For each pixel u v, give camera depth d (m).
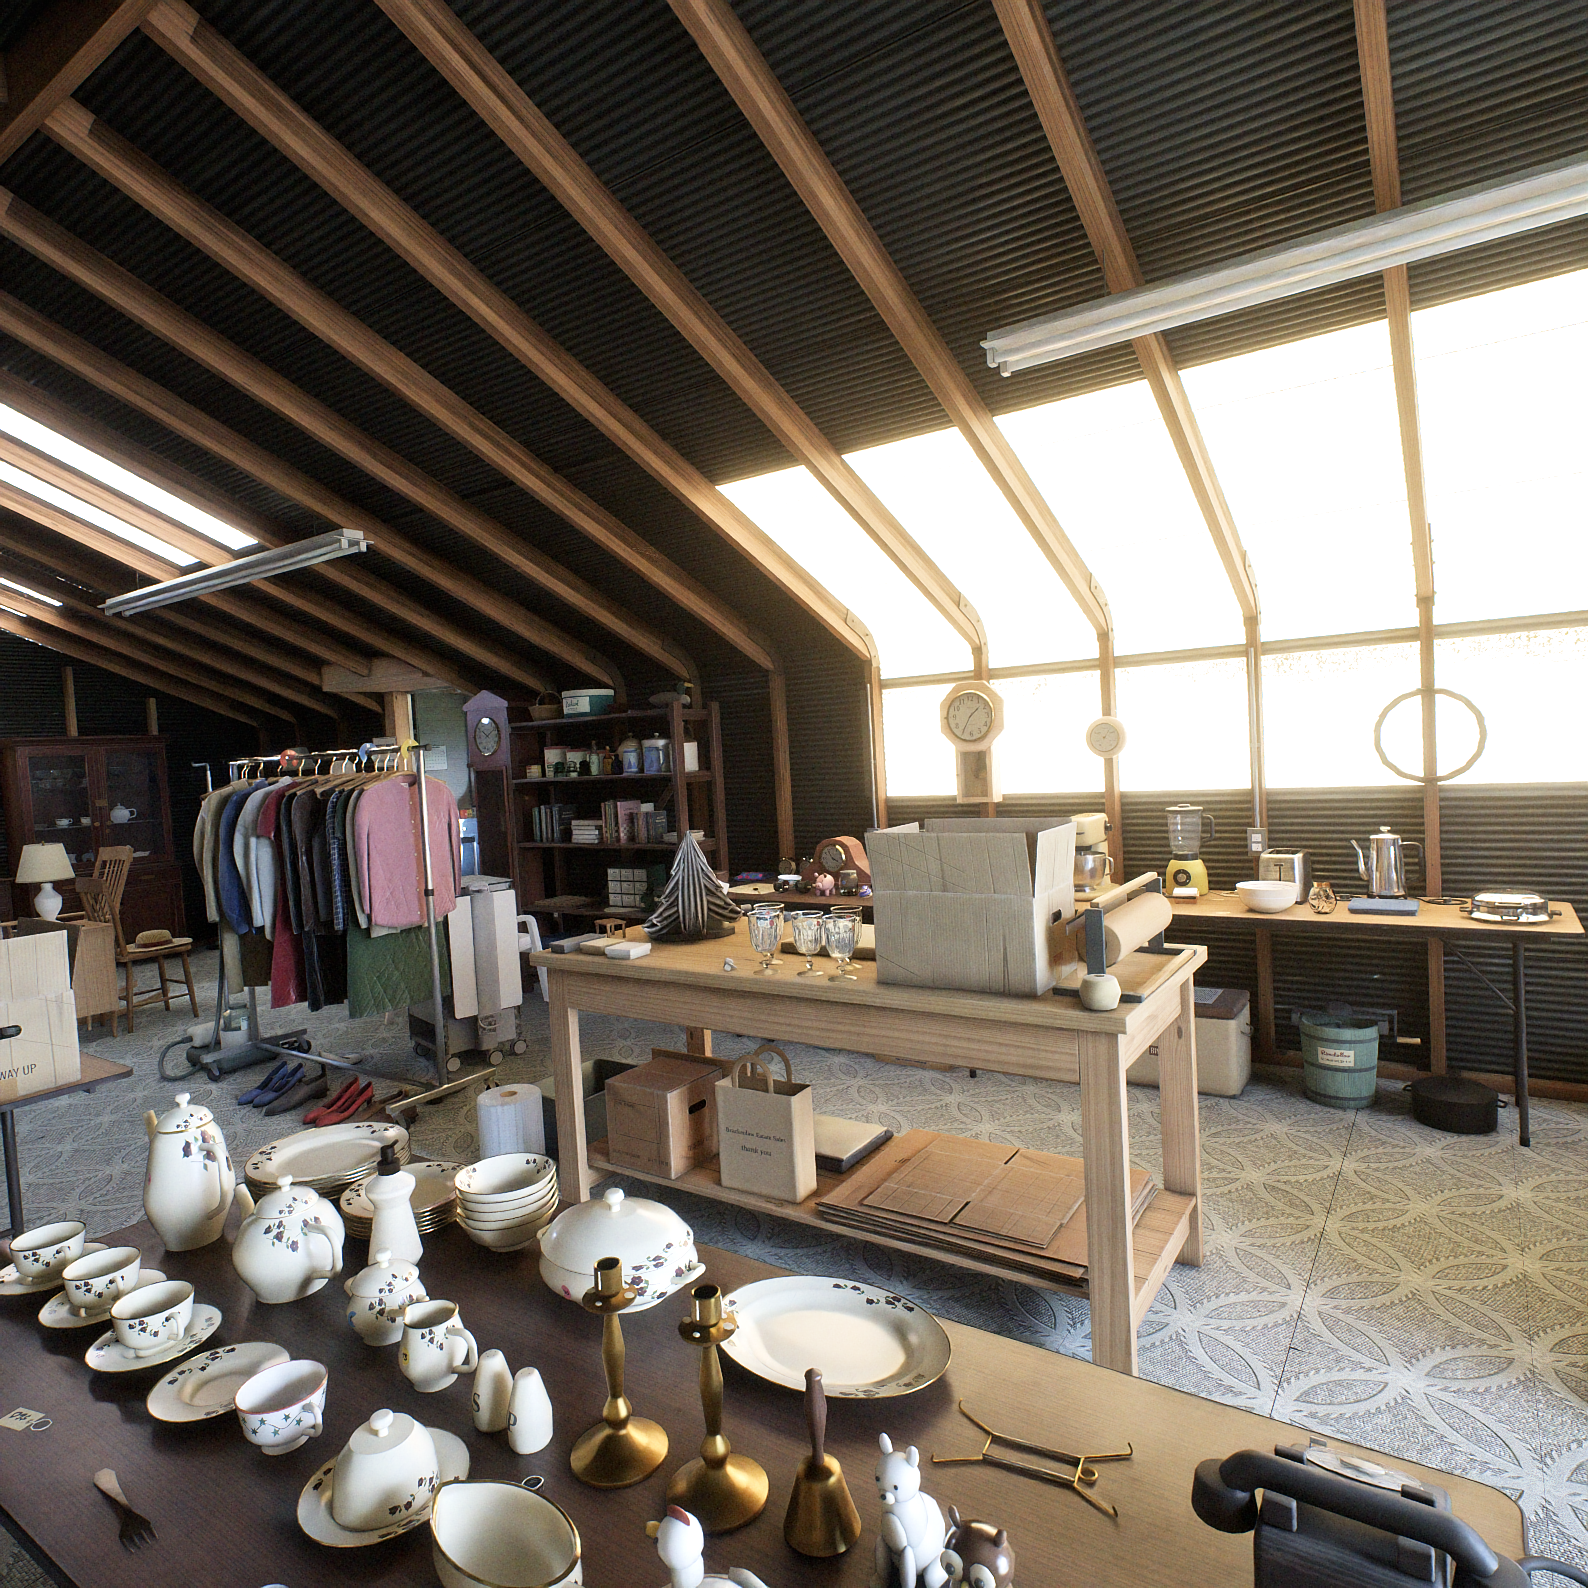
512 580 5.333
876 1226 2.553
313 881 4.228
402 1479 0.947
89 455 4.772
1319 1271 2.623
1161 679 4.449
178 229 3.031
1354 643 4.020
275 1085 4.700
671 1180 2.939
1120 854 4.566
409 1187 1.426
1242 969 4.341
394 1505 0.940
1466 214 2.097
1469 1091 3.452
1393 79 2.169
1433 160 2.327
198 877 8.838
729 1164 2.861
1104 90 2.291
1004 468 3.516
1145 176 2.479
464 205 2.929
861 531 4.298
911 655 5.140
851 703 5.374
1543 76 2.115
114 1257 1.401
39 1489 1.022
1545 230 2.450
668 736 6.129
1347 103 2.229
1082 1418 1.040
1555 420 3.039
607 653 6.113
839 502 3.840
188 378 4.015
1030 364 2.714
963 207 2.653
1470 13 2.019
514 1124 3.358
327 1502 0.968
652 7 2.276
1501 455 3.218
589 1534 0.922
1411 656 3.911
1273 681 4.198
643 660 6.089
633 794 6.329
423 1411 1.111
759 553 4.382
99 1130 4.222
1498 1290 2.492
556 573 5.030
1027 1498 0.935
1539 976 3.751
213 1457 1.055
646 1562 0.886
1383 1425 2.042
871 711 5.200
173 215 2.991
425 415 3.750
